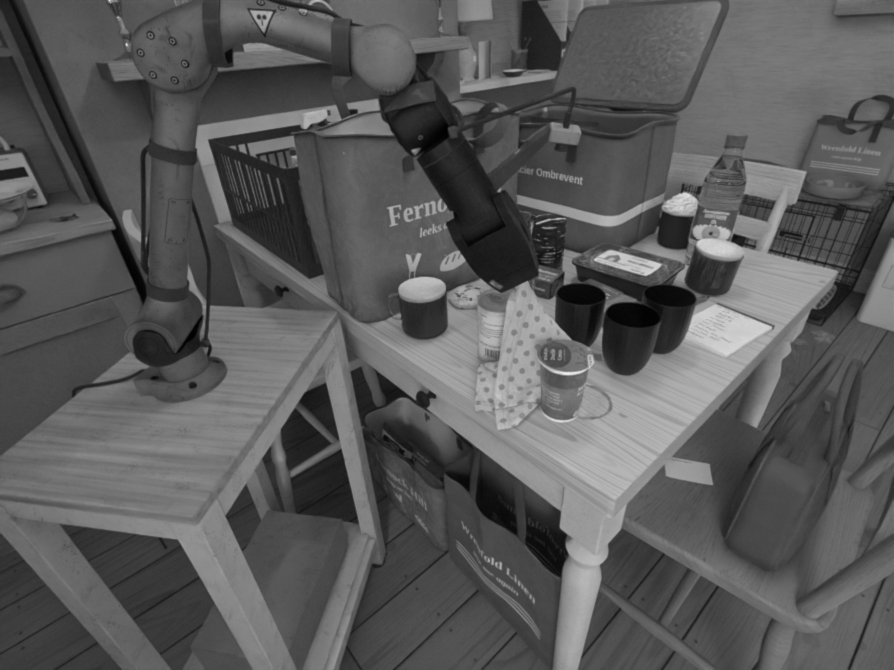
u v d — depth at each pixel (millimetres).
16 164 1256
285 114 1496
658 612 1166
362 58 507
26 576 1327
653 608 1174
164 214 584
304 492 1524
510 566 1033
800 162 2398
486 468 1220
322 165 801
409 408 1521
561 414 663
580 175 1074
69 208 1313
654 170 1106
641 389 727
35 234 1141
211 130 1378
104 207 1473
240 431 639
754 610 1159
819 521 856
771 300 929
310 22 502
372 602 1220
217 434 636
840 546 814
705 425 1068
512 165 603
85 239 1206
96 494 561
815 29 2167
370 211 819
